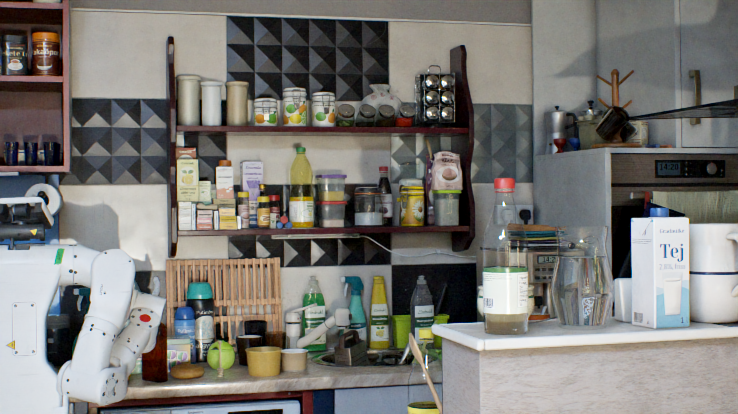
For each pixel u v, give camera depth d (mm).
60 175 3541
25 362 2476
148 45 3609
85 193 3556
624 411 1686
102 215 3570
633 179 3424
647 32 3634
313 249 3763
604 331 1695
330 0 3782
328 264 3777
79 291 3298
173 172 3468
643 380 1694
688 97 3478
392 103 3752
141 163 3610
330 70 3778
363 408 3207
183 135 3635
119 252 2552
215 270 3628
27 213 2557
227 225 3487
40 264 2512
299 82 3746
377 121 3662
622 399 1685
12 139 3486
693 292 1786
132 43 3596
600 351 1675
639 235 1752
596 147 3476
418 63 3857
